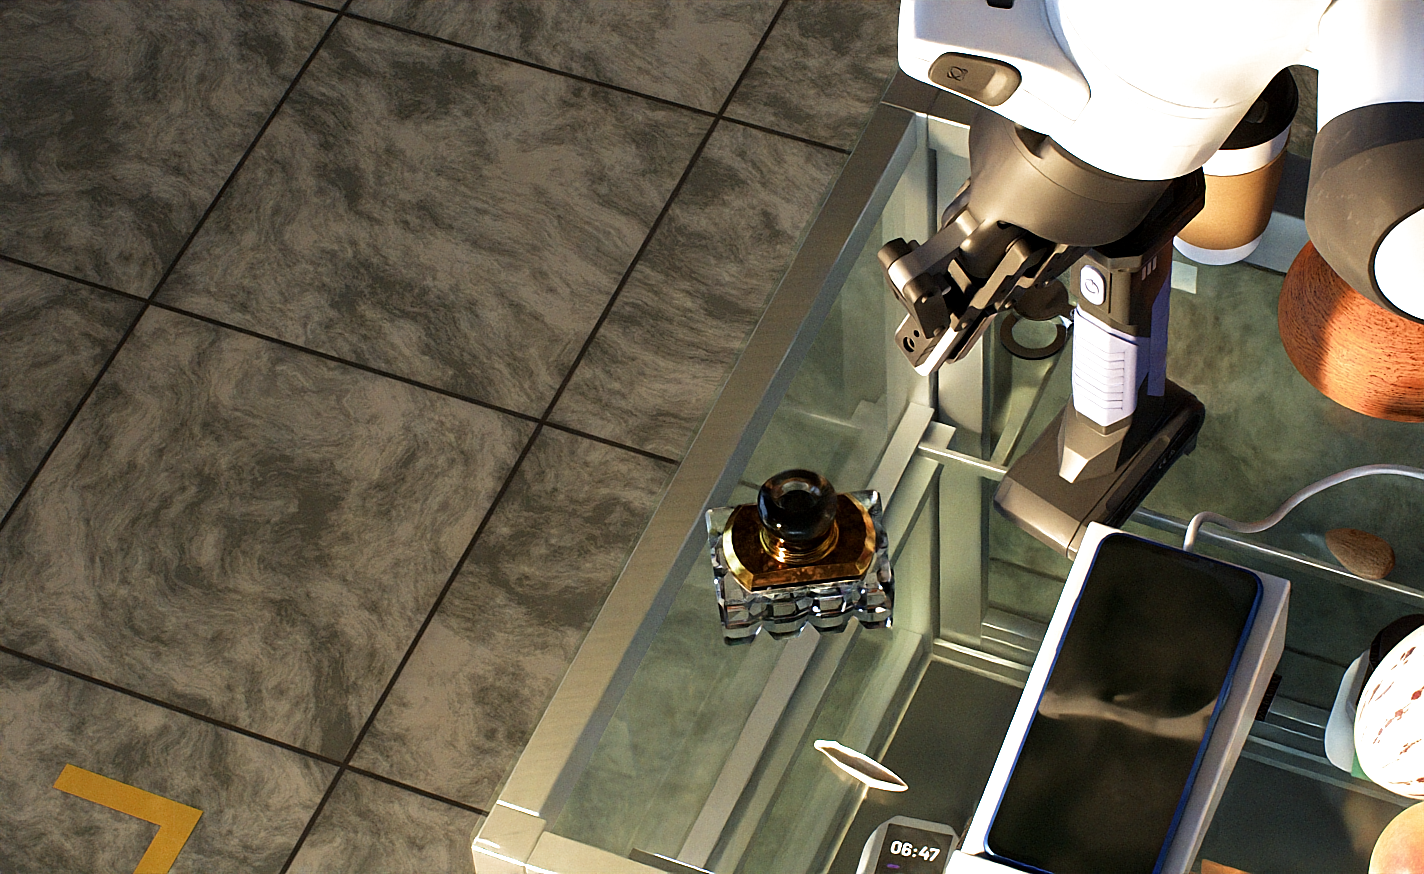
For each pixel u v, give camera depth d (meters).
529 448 3.076
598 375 3.117
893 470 2.131
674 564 1.822
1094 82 1.456
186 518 3.050
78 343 3.163
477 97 3.305
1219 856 2.231
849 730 2.279
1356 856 2.227
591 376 3.117
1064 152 1.496
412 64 3.332
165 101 3.321
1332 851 2.229
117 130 3.303
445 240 3.210
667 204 3.223
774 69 3.309
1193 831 1.687
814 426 3.076
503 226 3.217
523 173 3.251
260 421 3.105
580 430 3.084
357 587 3.002
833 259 1.928
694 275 3.175
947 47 1.462
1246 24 1.413
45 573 3.024
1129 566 1.732
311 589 3.003
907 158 1.992
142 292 3.192
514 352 3.135
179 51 3.355
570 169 3.251
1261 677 1.726
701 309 3.153
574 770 1.771
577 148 3.265
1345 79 1.401
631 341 3.137
